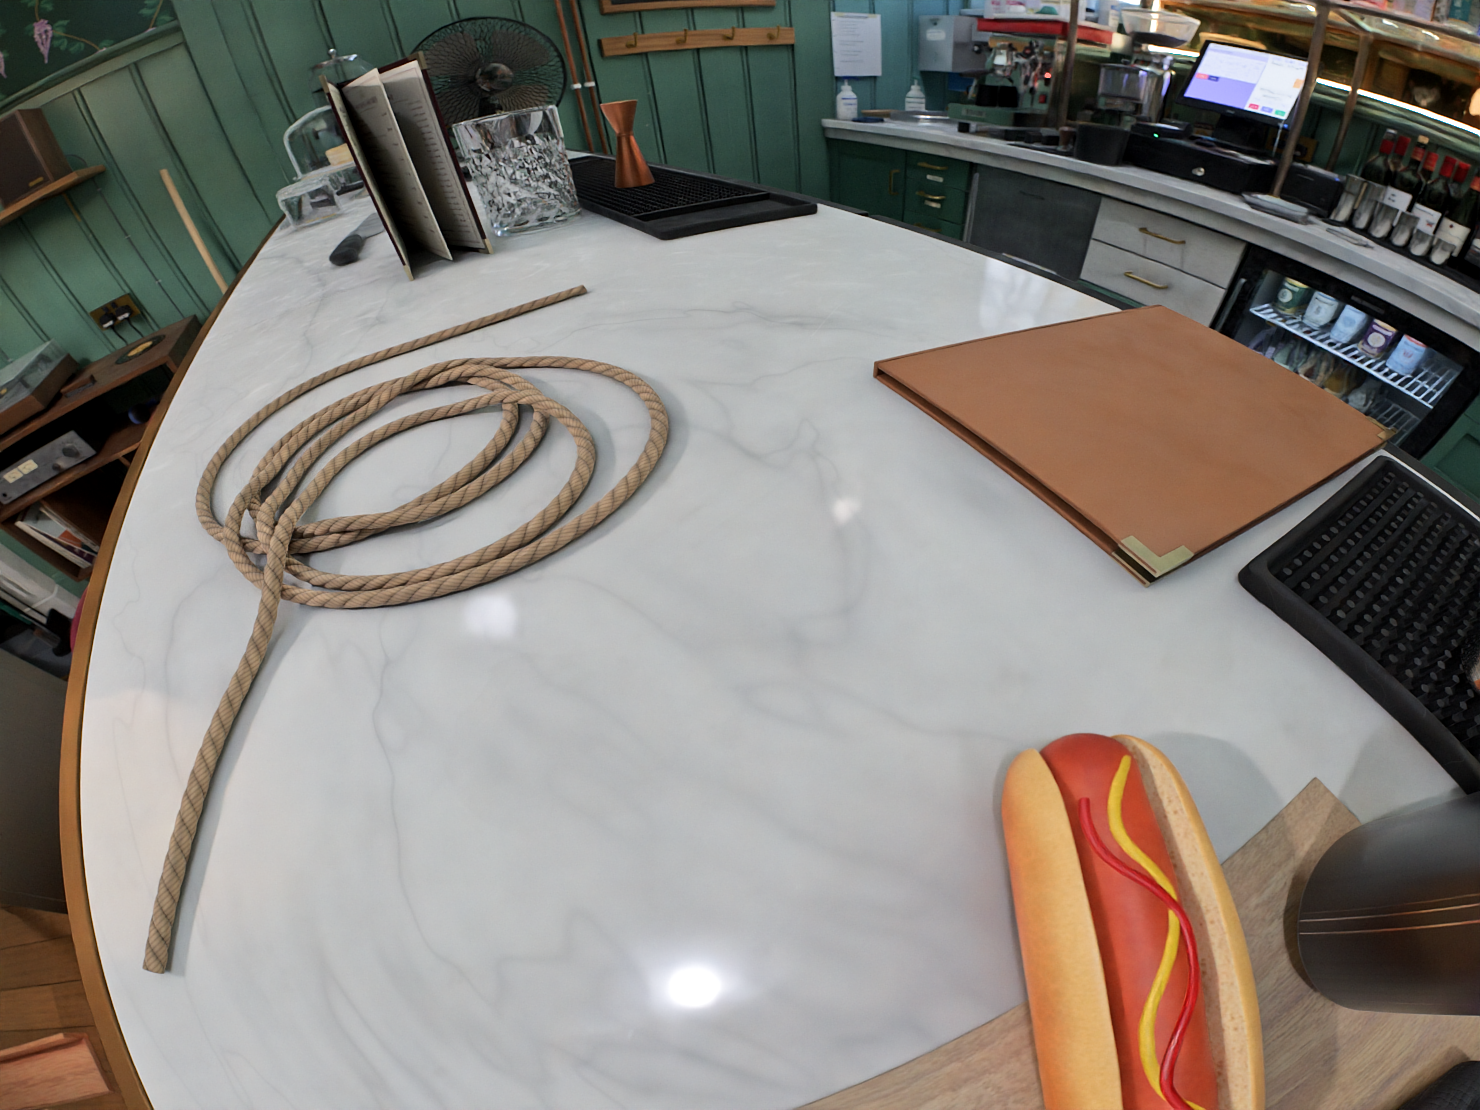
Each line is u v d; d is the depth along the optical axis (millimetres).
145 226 1124
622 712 166
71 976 681
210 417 321
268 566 197
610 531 216
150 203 1078
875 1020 102
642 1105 89
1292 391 241
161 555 230
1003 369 258
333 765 156
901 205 1829
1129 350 268
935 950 114
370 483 250
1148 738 145
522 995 110
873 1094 88
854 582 193
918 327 311
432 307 396
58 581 1455
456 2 1018
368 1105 82
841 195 2050
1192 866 97
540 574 204
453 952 117
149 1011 91
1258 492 193
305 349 375
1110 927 91
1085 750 118
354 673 179
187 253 1259
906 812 140
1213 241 1049
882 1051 96
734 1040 101
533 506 229
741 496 224
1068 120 1355
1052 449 216
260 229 1330
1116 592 181
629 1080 94
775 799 145
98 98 736
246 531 235
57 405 1091
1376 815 114
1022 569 191
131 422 1383
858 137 1739
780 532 210
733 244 430
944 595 186
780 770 151
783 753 154
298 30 891
